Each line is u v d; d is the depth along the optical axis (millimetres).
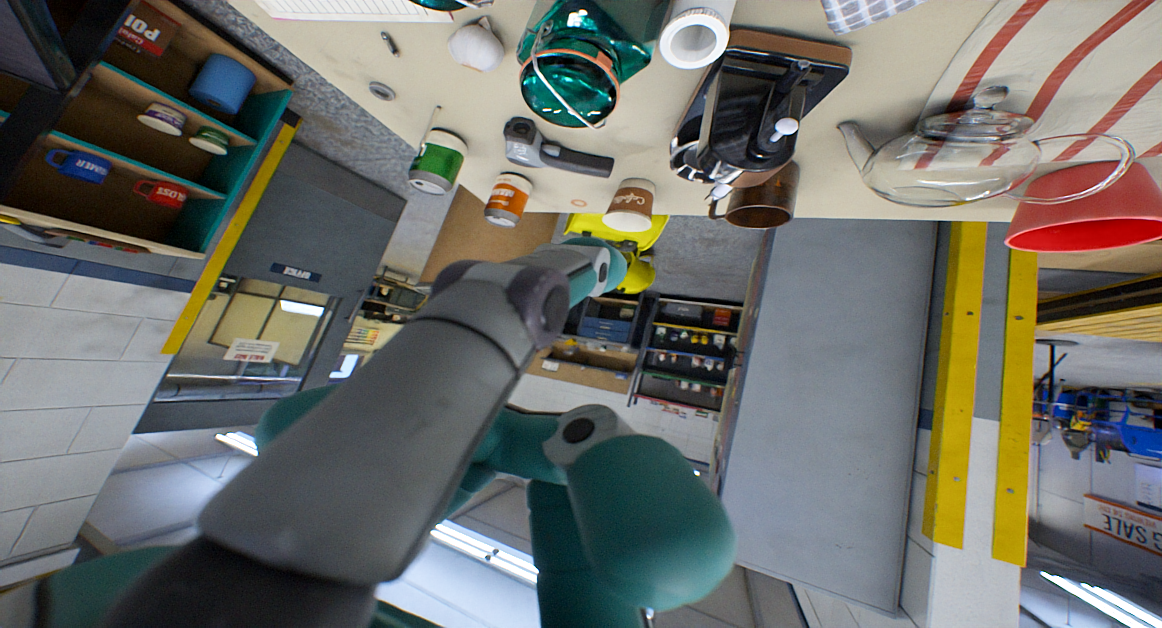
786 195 460
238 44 1289
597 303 4937
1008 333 939
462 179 719
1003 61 299
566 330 4969
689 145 406
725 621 3081
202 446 4662
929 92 341
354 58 433
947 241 1110
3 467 1178
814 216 615
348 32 394
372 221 2428
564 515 59
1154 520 5318
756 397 1186
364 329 8751
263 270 1960
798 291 1240
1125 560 5598
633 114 443
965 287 997
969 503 873
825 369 1147
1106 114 330
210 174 1429
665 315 4581
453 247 1657
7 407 1162
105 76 1082
